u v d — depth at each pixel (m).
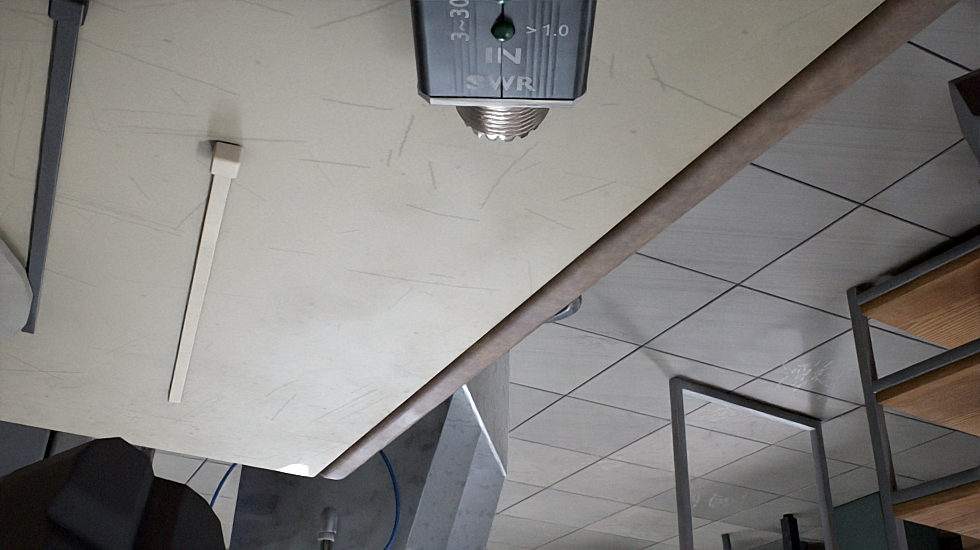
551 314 0.261
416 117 0.193
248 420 0.333
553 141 0.198
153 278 0.251
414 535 1.582
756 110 0.190
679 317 2.200
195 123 0.196
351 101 0.189
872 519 3.160
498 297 0.254
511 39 0.137
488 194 0.214
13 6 0.170
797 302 2.127
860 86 1.529
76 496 0.078
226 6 0.169
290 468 0.374
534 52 0.140
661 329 2.252
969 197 1.773
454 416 1.628
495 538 3.789
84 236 0.234
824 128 1.619
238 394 0.314
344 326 0.271
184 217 0.226
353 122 0.194
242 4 0.168
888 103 1.561
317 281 0.250
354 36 0.174
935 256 1.904
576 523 3.585
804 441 2.820
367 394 0.311
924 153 1.668
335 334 0.275
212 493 3.410
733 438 2.818
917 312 2.009
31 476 0.081
